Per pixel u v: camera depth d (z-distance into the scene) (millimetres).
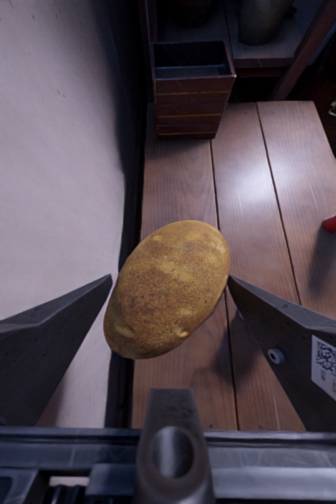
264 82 1035
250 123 481
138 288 93
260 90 1082
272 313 71
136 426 281
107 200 359
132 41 610
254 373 301
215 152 452
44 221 177
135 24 666
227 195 411
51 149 188
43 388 62
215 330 323
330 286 344
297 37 470
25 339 53
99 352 316
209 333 321
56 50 196
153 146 461
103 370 335
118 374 437
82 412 254
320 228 382
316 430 54
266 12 393
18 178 146
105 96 348
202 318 96
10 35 139
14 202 142
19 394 53
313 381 55
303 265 358
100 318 321
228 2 530
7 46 136
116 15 423
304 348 57
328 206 399
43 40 176
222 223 389
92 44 289
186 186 421
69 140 222
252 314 85
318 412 54
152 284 93
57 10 198
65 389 212
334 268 355
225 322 327
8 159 137
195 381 299
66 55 215
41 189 173
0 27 131
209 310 98
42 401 62
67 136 217
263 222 389
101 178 327
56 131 196
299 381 60
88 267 273
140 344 88
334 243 371
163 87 333
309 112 491
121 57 467
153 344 88
